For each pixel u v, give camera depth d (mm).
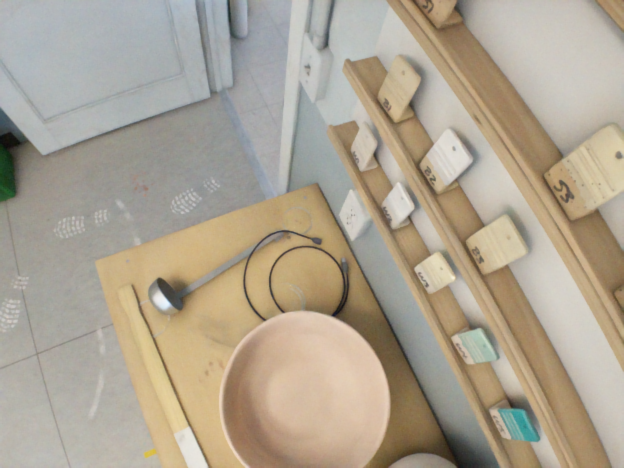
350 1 514
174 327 787
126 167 1890
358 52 550
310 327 753
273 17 2362
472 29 330
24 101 1510
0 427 1427
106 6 1343
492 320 387
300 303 837
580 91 260
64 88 1576
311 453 705
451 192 429
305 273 861
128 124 1973
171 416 725
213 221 875
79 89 1624
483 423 480
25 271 1656
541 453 462
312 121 828
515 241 340
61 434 1459
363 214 696
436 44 313
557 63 268
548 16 257
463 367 501
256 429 708
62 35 1354
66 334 1594
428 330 682
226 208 1882
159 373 748
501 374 492
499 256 365
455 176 386
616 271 265
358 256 875
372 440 667
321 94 706
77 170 1852
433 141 450
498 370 496
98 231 1763
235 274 841
